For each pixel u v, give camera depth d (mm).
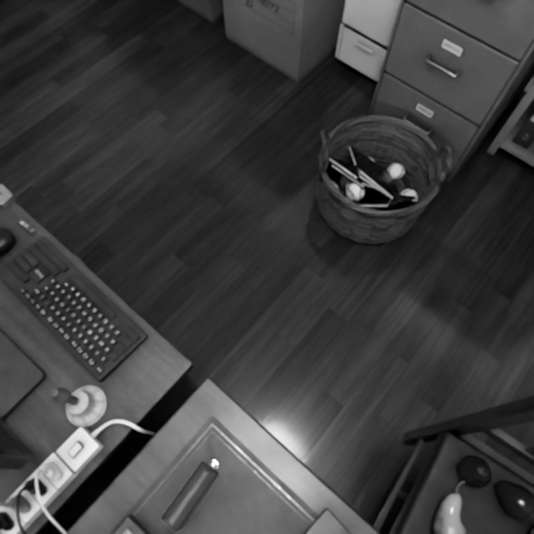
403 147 1923
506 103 1847
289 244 1906
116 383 955
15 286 1021
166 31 2429
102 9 2494
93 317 994
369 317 1777
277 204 1987
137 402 940
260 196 2003
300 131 2158
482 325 1770
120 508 824
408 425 1612
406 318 1778
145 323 1010
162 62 2334
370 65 2183
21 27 2427
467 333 1756
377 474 1545
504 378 1686
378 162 2064
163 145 2113
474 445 1185
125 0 2528
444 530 1012
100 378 939
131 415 929
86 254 1875
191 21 2464
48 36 2402
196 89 2260
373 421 1616
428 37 1602
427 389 1665
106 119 2173
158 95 2240
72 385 952
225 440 874
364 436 1595
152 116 2184
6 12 2474
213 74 2304
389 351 1722
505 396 1659
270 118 2189
